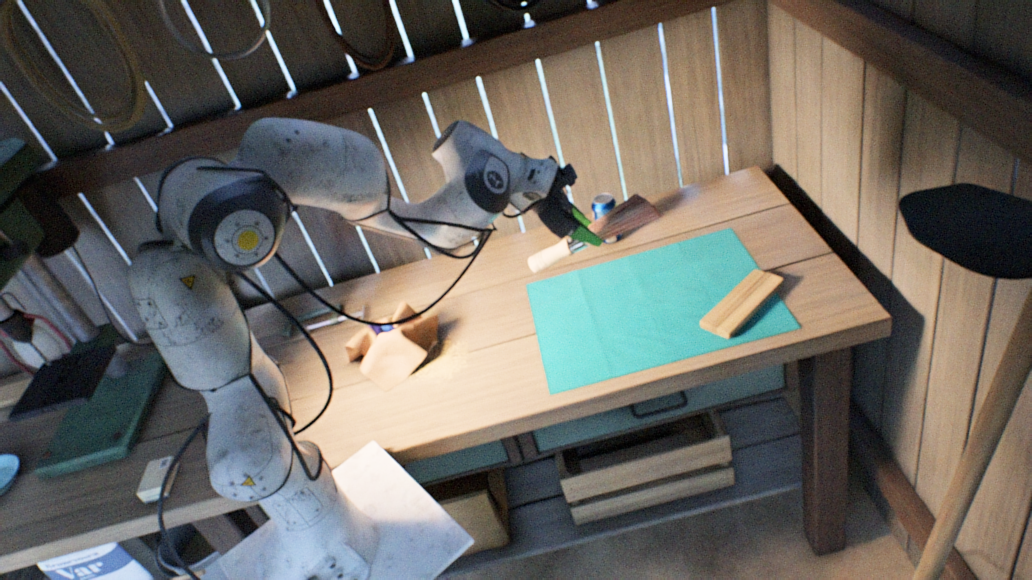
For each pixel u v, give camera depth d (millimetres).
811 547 1945
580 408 1422
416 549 1197
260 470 936
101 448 1612
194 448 1586
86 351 1694
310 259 1997
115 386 1792
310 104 1693
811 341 1389
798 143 1773
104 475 1591
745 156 1969
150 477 1495
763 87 1857
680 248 1710
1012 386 972
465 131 1132
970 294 1215
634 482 1845
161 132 1715
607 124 1865
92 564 1949
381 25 1658
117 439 1623
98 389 1800
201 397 1727
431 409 1494
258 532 1312
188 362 901
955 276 1245
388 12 1643
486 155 1115
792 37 1637
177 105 1710
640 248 1755
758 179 1863
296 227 1934
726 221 1759
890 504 1721
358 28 1656
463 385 1527
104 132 1736
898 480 1685
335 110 1708
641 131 1888
